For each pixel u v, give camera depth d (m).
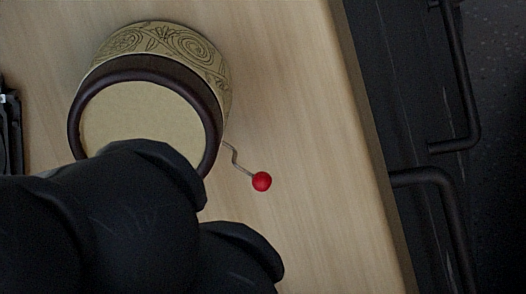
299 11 0.513
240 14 0.515
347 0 0.697
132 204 0.134
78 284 0.116
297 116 0.533
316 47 0.519
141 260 0.133
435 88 1.068
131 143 0.143
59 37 0.525
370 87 0.719
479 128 0.908
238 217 0.556
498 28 1.532
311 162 0.542
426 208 0.860
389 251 0.559
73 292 0.115
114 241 0.132
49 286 0.112
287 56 0.522
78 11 0.520
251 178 0.547
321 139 0.537
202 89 0.491
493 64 1.552
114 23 0.521
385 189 0.566
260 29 0.517
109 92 0.489
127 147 0.143
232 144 0.541
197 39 0.514
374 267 0.562
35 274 0.111
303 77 0.525
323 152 0.539
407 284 0.576
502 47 1.542
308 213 0.553
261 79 0.527
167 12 0.517
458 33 0.879
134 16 0.519
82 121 0.496
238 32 0.519
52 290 0.112
